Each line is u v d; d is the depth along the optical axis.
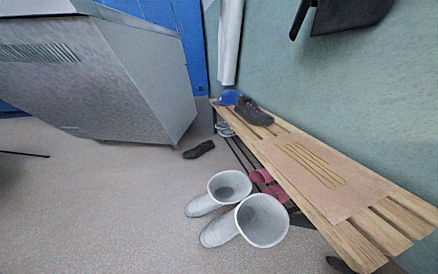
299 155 0.380
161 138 0.765
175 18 1.121
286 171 0.329
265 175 0.554
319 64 0.383
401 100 0.259
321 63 0.377
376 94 0.290
